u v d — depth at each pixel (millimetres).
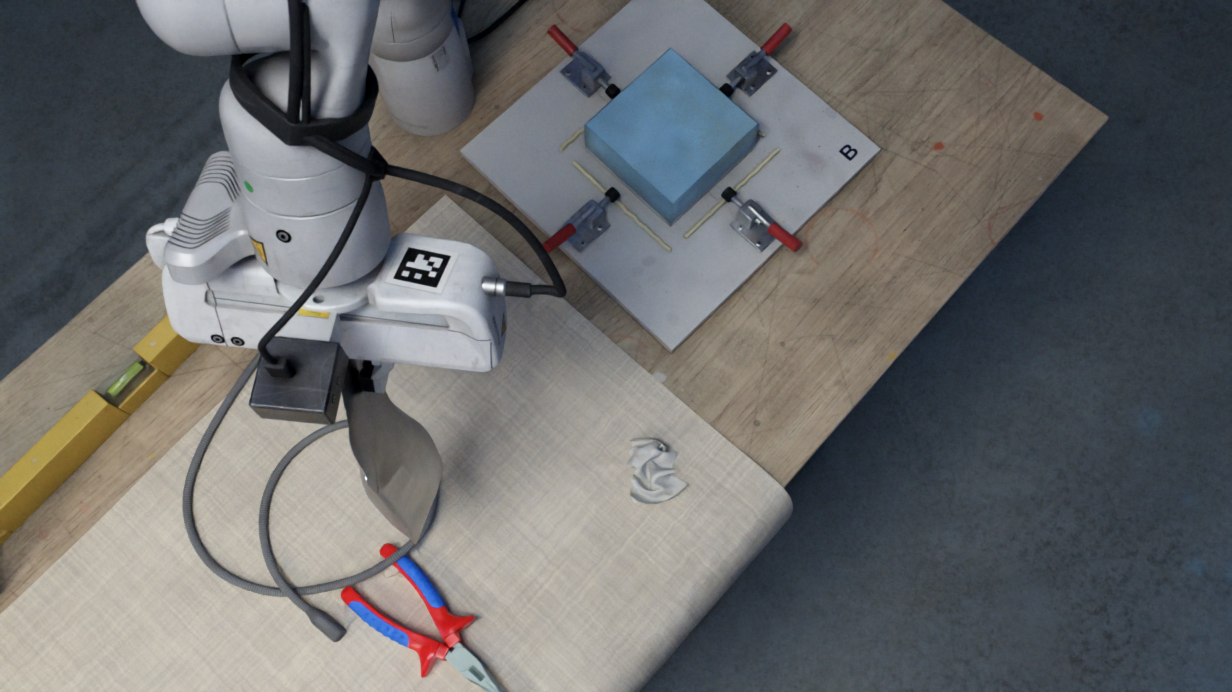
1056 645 1811
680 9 1168
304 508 1026
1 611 1005
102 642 994
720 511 1016
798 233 1107
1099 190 2052
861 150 1116
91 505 1032
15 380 1069
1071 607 1829
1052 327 1974
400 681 980
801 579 1845
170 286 647
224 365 1071
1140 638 1813
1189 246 2017
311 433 1048
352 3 483
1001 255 2016
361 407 717
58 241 2044
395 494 768
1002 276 2004
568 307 1084
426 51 1004
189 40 481
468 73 1114
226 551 1016
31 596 1007
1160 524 1868
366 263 609
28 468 994
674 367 1066
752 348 1071
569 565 1009
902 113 1145
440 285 631
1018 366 1953
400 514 797
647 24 1163
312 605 1000
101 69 2151
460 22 1077
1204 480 1889
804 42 1172
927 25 1176
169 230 629
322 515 1024
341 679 982
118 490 1036
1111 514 1873
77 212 2062
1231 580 1840
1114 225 2031
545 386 1060
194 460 1033
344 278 606
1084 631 1817
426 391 1059
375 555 1011
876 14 1181
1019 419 1924
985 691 1790
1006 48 1166
